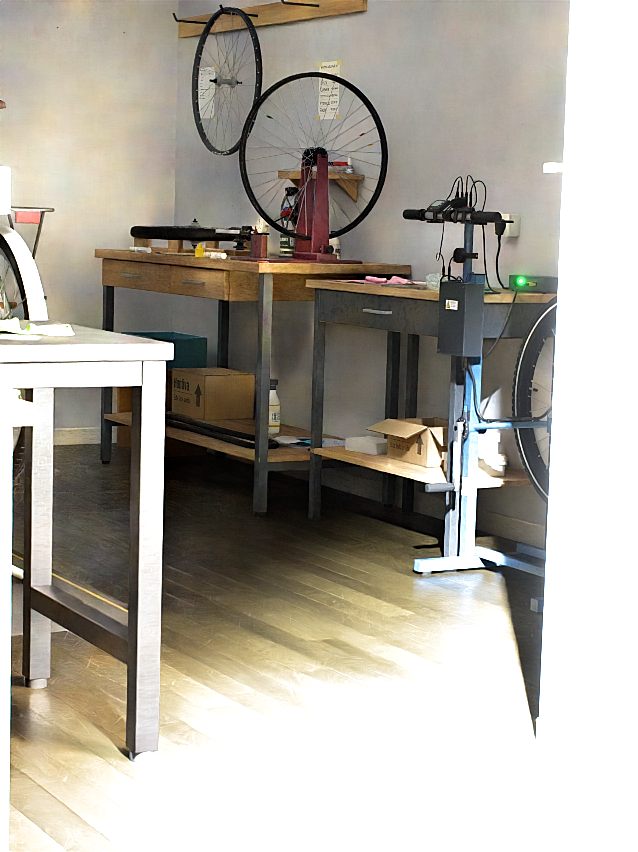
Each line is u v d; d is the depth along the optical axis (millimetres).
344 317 6066
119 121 7986
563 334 3527
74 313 7986
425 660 4367
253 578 5268
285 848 3060
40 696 3951
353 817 3226
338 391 6967
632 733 1968
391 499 6586
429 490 5365
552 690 3593
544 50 5794
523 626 4757
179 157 8095
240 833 3127
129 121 8008
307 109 7102
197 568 5389
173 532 5967
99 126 7944
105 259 7355
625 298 3491
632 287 3496
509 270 5993
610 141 3432
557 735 3584
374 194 6566
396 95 6549
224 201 7733
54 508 6363
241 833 3127
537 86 5831
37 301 4517
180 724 3770
